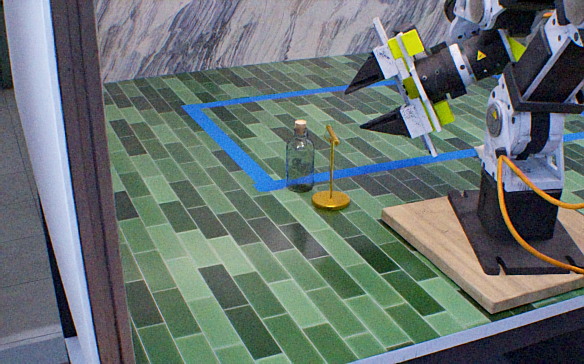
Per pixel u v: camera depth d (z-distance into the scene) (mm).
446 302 802
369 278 848
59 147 505
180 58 1589
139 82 1545
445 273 851
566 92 781
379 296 814
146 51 1552
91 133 511
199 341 742
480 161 1157
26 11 629
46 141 632
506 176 832
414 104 965
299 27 1663
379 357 724
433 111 963
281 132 1267
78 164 516
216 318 778
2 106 4068
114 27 1501
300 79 1552
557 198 843
